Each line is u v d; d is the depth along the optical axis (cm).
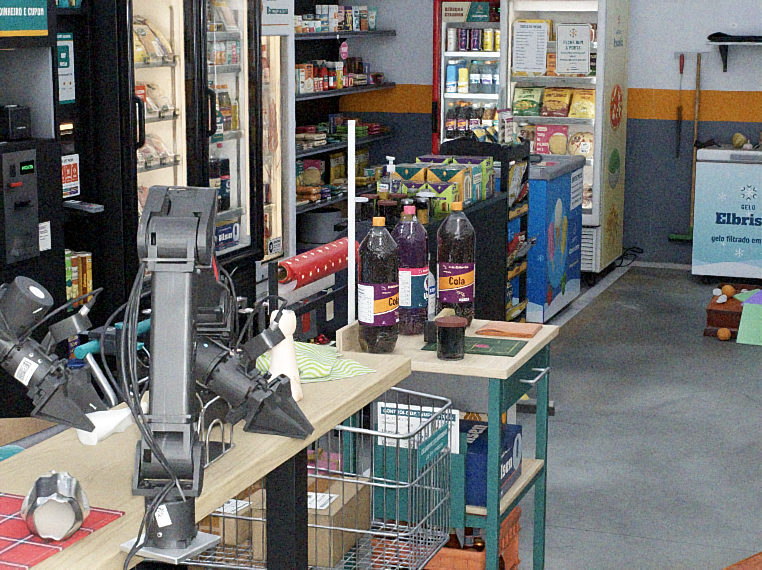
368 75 986.6
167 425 176.2
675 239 970.2
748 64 939.4
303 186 907.6
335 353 277.8
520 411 405.1
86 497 185.8
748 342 756.5
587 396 653.4
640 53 962.3
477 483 360.4
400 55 1020.8
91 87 620.4
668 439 588.0
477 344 371.5
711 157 902.1
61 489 180.2
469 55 945.9
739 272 908.4
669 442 583.9
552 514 499.8
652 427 604.9
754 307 763.6
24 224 561.8
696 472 545.9
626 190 981.1
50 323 584.2
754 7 932.1
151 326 177.6
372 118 1036.1
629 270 972.9
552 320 814.1
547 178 758.6
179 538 175.9
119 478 205.2
